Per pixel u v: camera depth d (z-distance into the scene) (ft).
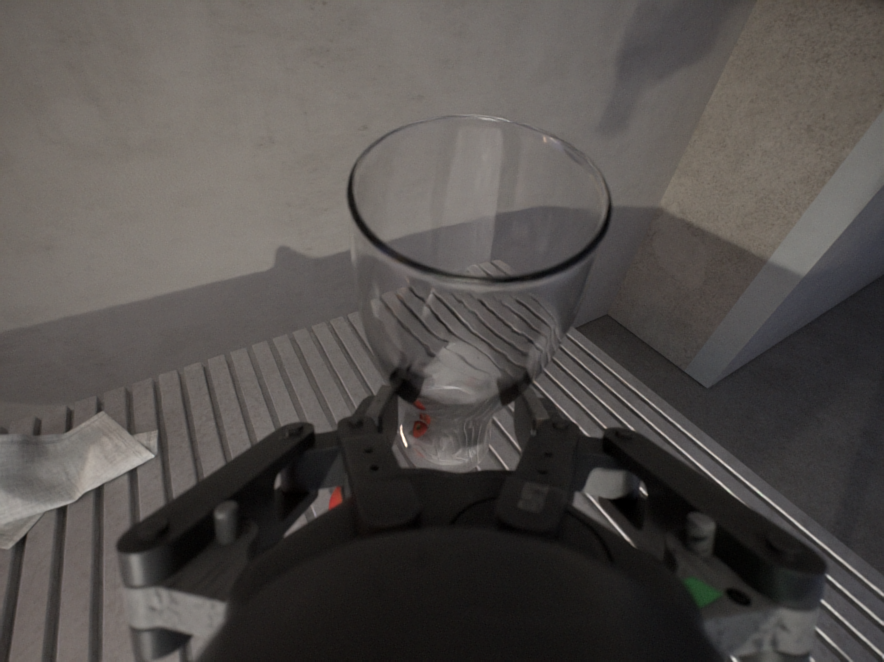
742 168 4.660
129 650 1.110
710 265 5.303
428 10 2.568
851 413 5.723
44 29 1.806
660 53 3.863
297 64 2.378
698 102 4.658
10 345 2.508
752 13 4.173
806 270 4.437
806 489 4.777
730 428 5.384
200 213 2.603
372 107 2.757
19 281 2.329
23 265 2.292
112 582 1.226
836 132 3.906
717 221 5.064
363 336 2.117
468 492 0.302
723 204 4.946
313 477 0.400
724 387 5.947
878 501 4.723
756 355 6.389
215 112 2.315
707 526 0.261
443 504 0.287
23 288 2.360
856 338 7.039
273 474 0.342
